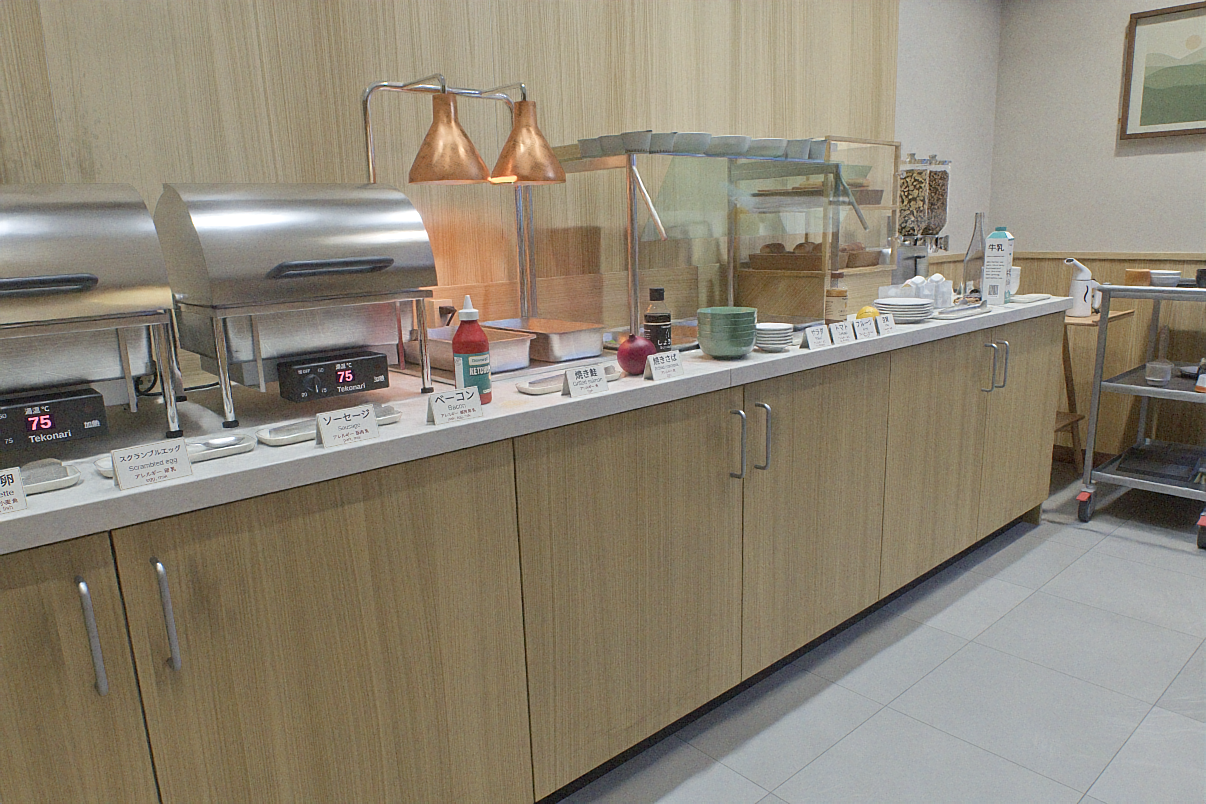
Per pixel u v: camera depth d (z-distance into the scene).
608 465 1.517
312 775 1.211
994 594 2.524
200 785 1.101
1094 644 2.206
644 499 1.594
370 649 1.245
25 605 0.935
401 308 1.460
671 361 1.596
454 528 1.313
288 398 1.343
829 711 1.954
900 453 2.239
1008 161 3.789
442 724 1.355
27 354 1.101
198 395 1.570
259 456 1.117
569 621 1.511
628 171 1.753
